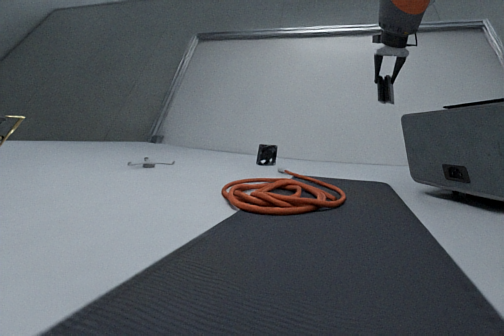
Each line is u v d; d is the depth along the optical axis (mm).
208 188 283
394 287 106
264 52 1084
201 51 1168
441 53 903
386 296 99
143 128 1105
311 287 103
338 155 737
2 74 1680
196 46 1199
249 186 290
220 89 994
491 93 762
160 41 1524
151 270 105
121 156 456
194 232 157
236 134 848
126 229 149
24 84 1535
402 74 879
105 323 73
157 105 1182
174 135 888
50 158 350
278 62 1032
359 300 96
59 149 448
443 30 971
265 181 353
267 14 1474
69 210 167
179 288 95
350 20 1301
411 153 354
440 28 965
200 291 95
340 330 79
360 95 859
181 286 97
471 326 82
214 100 963
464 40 919
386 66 916
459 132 293
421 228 183
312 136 794
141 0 1943
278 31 1116
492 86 777
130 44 1574
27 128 1254
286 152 774
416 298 98
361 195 292
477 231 182
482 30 927
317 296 97
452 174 284
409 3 371
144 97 1235
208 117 915
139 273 102
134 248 127
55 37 1871
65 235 131
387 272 118
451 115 311
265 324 80
